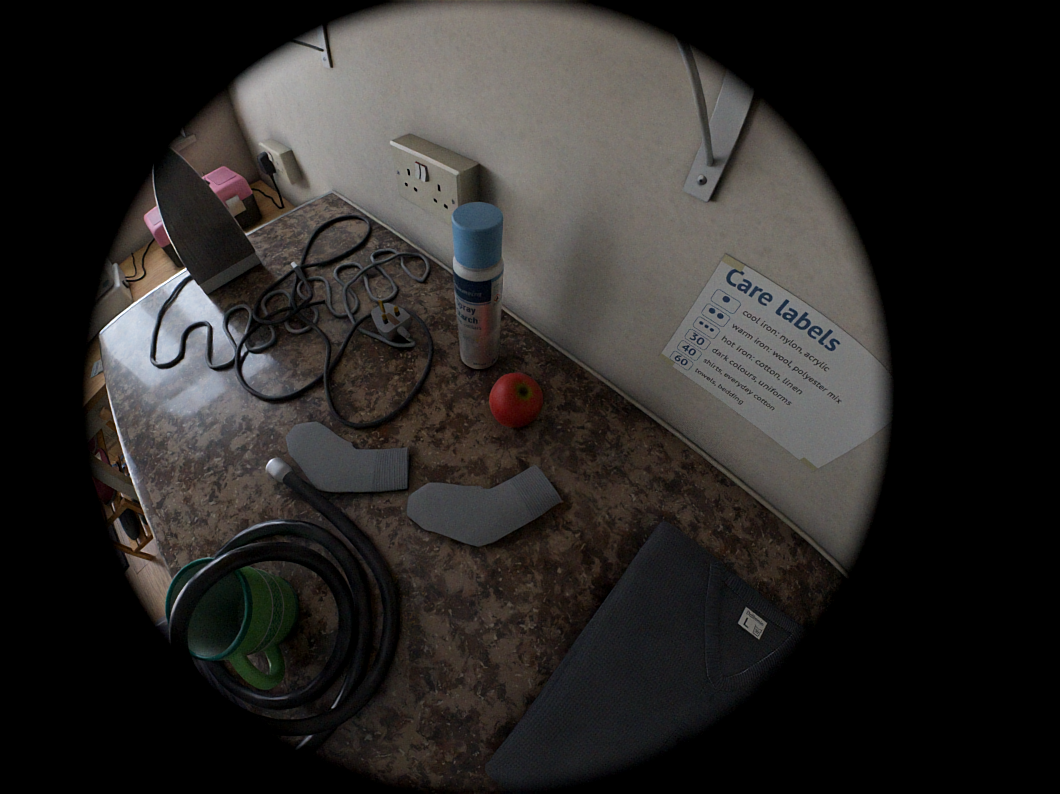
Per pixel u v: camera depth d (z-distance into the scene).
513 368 0.517
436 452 0.448
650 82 0.236
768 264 0.261
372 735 0.293
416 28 0.337
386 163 0.560
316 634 0.340
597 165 0.317
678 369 0.400
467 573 0.376
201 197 0.482
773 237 0.246
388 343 0.532
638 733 0.262
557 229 0.402
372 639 0.340
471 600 0.362
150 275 0.876
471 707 0.310
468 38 0.310
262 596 0.285
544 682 0.322
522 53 0.287
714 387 0.377
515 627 0.349
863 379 0.246
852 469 0.297
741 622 0.306
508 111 0.343
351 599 0.333
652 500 0.419
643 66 0.230
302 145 0.742
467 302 0.401
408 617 0.352
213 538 0.385
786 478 0.371
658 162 0.275
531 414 0.423
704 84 0.209
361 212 0.724
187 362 0.519
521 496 0.408
